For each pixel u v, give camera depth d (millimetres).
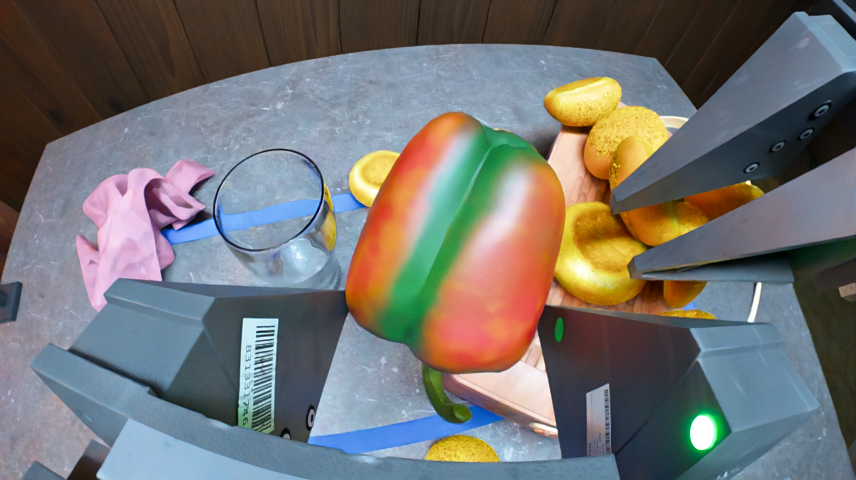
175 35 607
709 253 83
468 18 802
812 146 79
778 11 755
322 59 515
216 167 410
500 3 769
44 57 471
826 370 1179
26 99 524
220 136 433
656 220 172
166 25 574
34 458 211
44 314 290
